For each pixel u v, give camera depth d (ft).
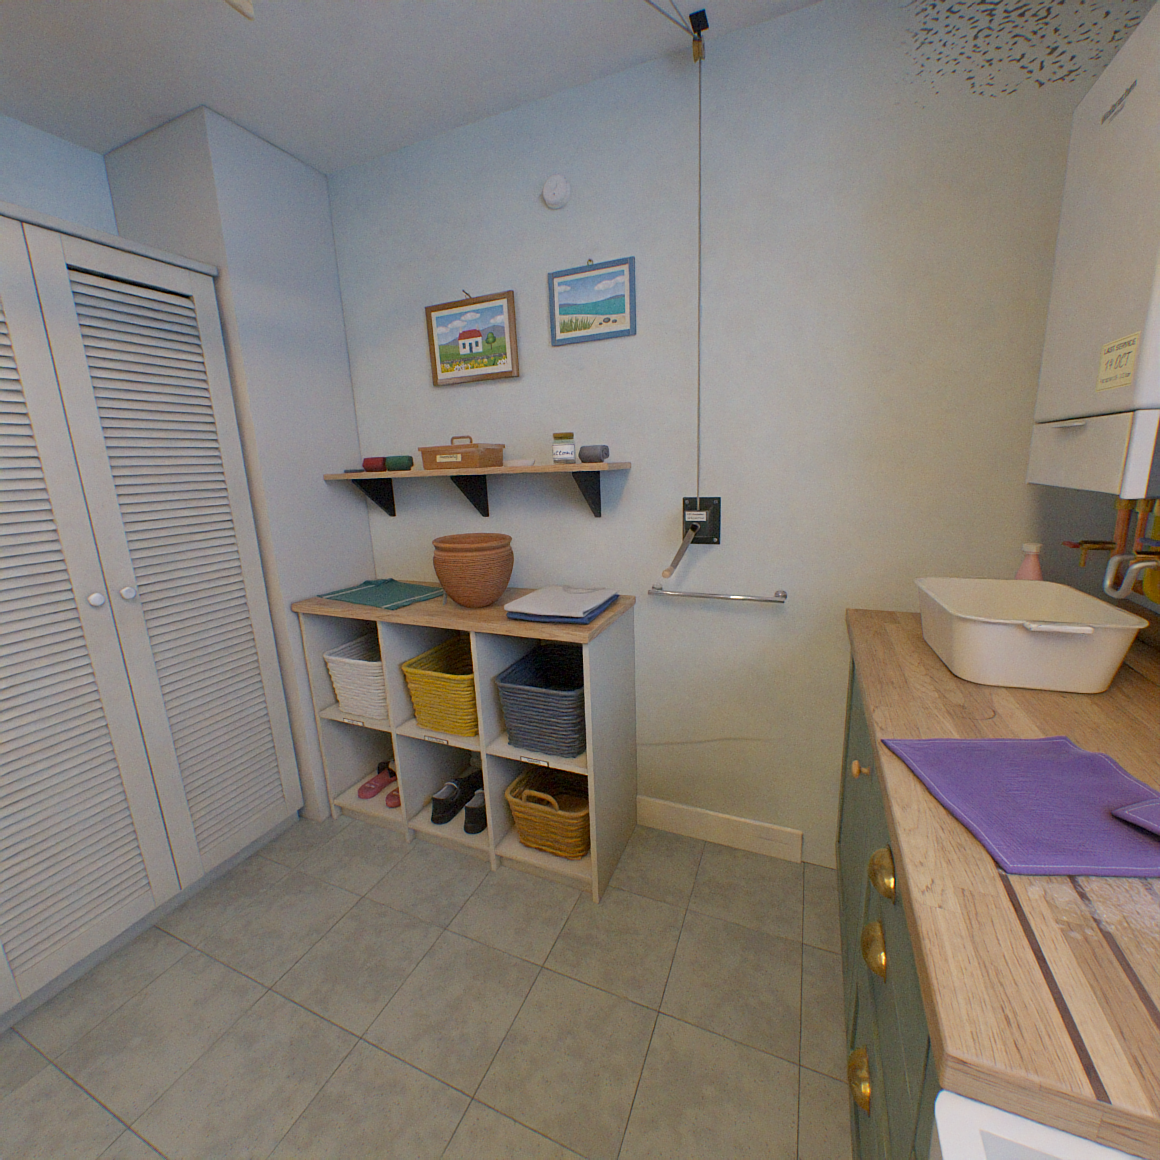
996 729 2.711
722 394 5.065
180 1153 3.428
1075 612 3.523
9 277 3.952
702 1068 3.824
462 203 5.699
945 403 4.381
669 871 5.699
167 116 5.136
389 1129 3.530
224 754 5.679
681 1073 3.798
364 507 7.112
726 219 4.731
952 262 4.164
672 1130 3.469
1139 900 1.654
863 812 3.480
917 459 4.545
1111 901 1.656
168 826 5.183
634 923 5.070
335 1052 4.022
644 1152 3.362
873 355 4.510
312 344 6.244
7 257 3.936
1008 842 1.912
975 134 3.944
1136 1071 1.198
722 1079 3.749
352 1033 4.162
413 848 6.201
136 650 4.863
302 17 4.086
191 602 5.316
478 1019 4.233
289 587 6.129
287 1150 3.431
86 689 4.539
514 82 4.906
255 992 4.517
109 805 4.727
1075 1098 1.168
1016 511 4.344
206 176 5.155
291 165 5.868
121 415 4.672
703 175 4.728
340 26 4.189
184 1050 4.064
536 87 4.984
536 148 5.261
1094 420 2.817
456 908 5.326
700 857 5.883
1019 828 1.979
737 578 5.385
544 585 6.321
